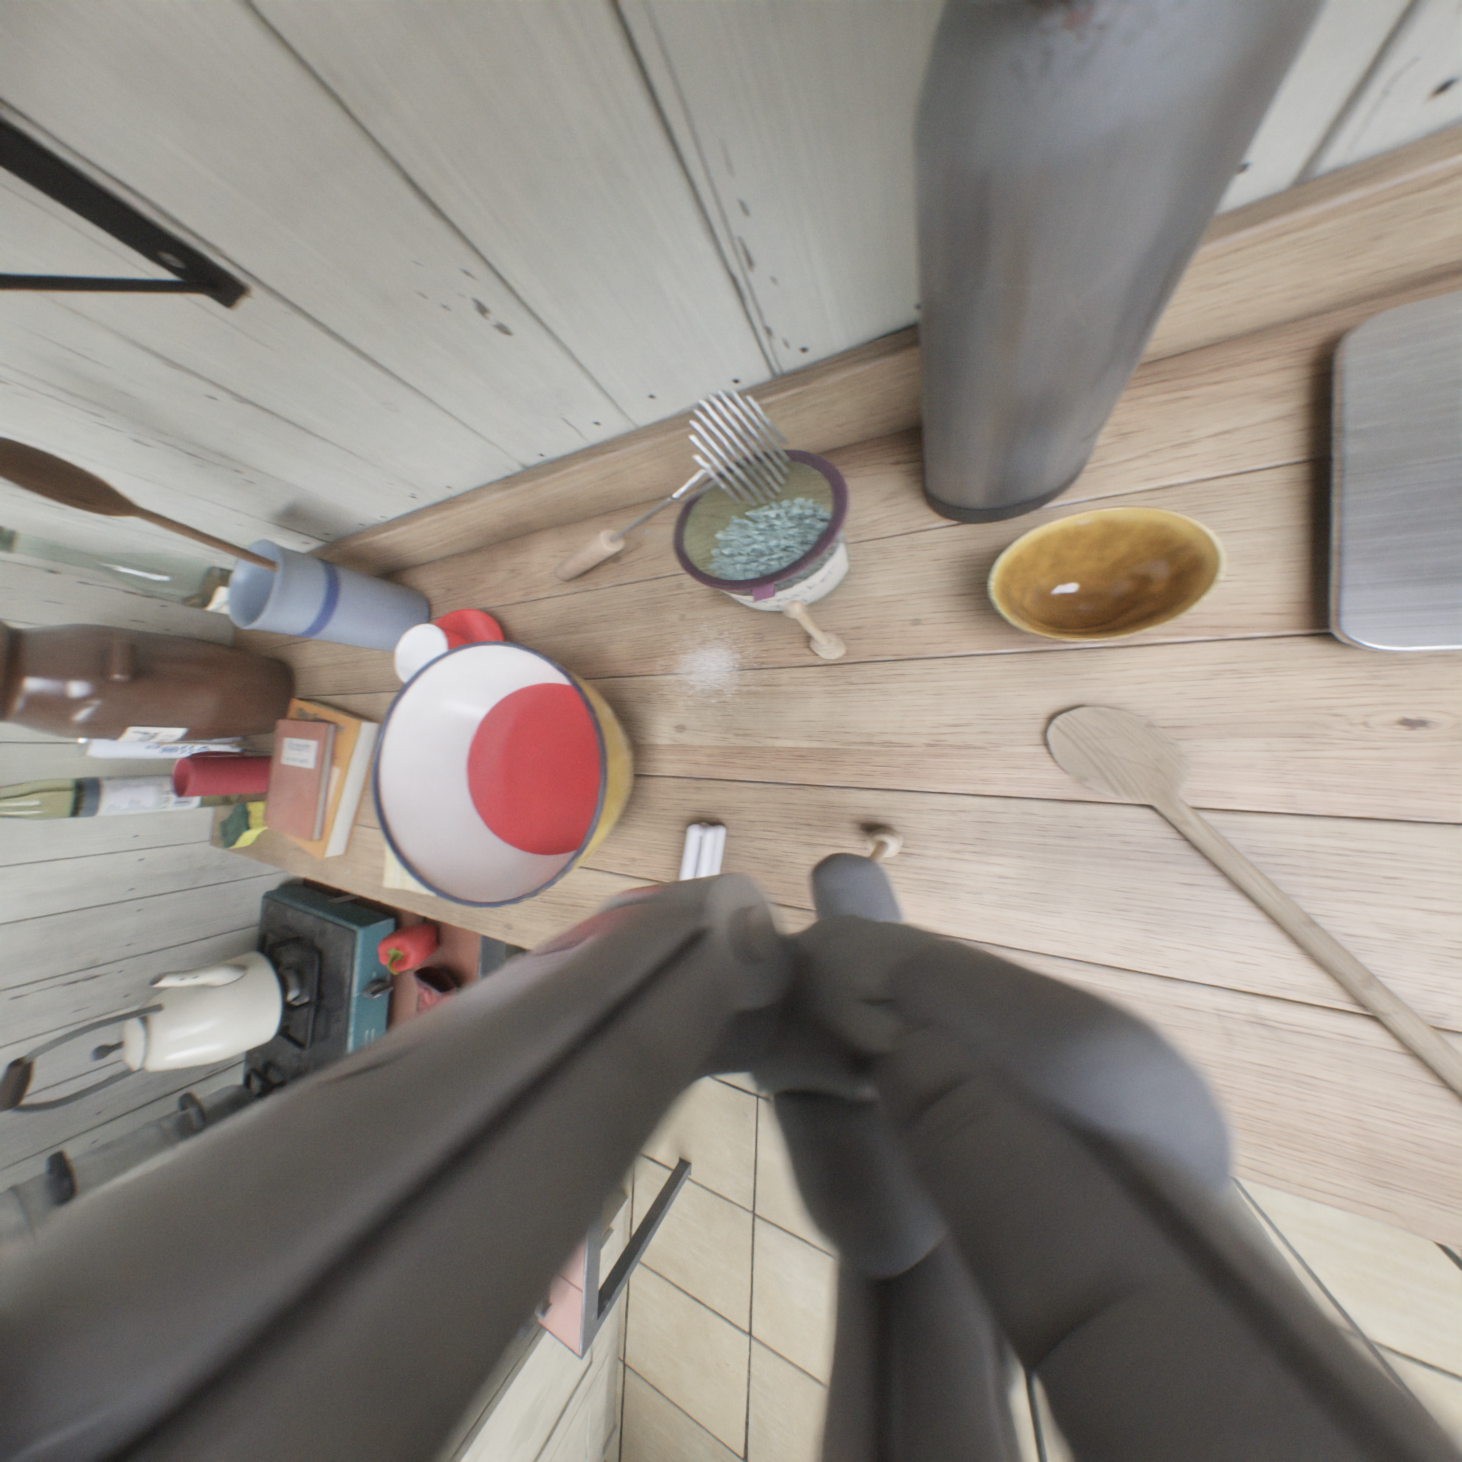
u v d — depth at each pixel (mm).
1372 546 206
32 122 184
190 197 207
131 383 318
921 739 301
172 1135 653
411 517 482
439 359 292
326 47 161
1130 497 261
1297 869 220
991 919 275
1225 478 244
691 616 392
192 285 234
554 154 189
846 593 332
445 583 561
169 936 796
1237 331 241
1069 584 262
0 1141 653
